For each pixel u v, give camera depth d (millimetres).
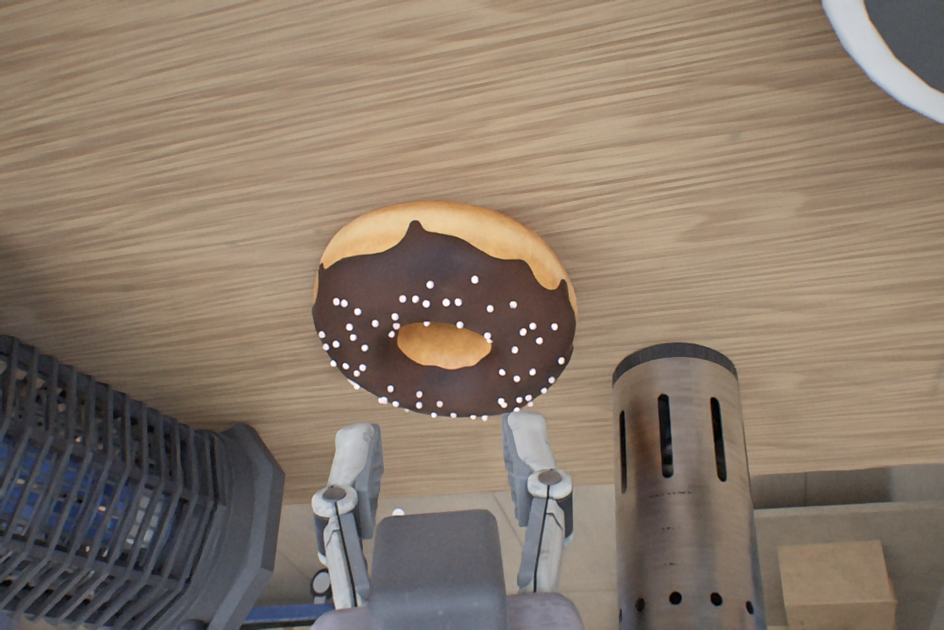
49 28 277
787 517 1836
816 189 304
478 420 445
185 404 456
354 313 314
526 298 306
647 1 253
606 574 2749
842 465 450
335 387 431
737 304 356
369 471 240
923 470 2092
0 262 374
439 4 259
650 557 332
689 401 361
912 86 220
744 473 355
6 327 413
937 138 283
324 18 266
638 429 364
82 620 383
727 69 269
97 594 394
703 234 326
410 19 264
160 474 386
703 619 312
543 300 310
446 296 301
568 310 320
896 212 310
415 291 301
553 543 208
